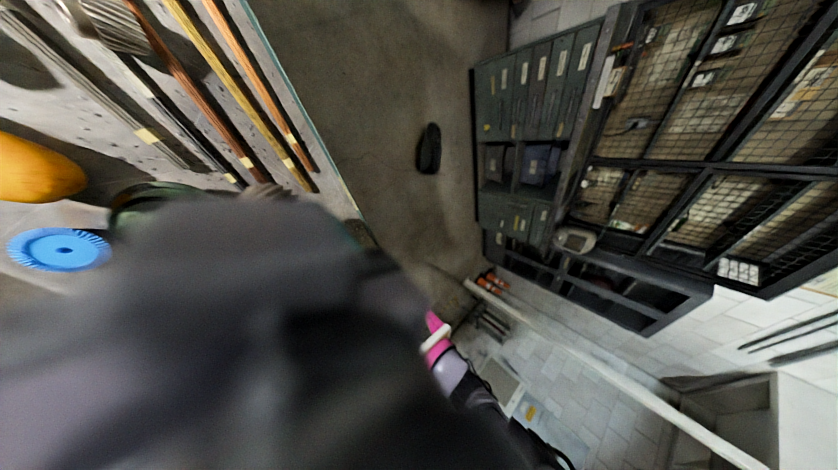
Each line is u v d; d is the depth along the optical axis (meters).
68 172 0.198
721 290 1.523
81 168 0.224
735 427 1.843
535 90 1.191
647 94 1.237
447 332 0.730
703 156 1.214
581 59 0.974
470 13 1.293
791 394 1.440
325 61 0.900
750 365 1.659
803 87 0.786
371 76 1.053
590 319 2.718
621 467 2.039
